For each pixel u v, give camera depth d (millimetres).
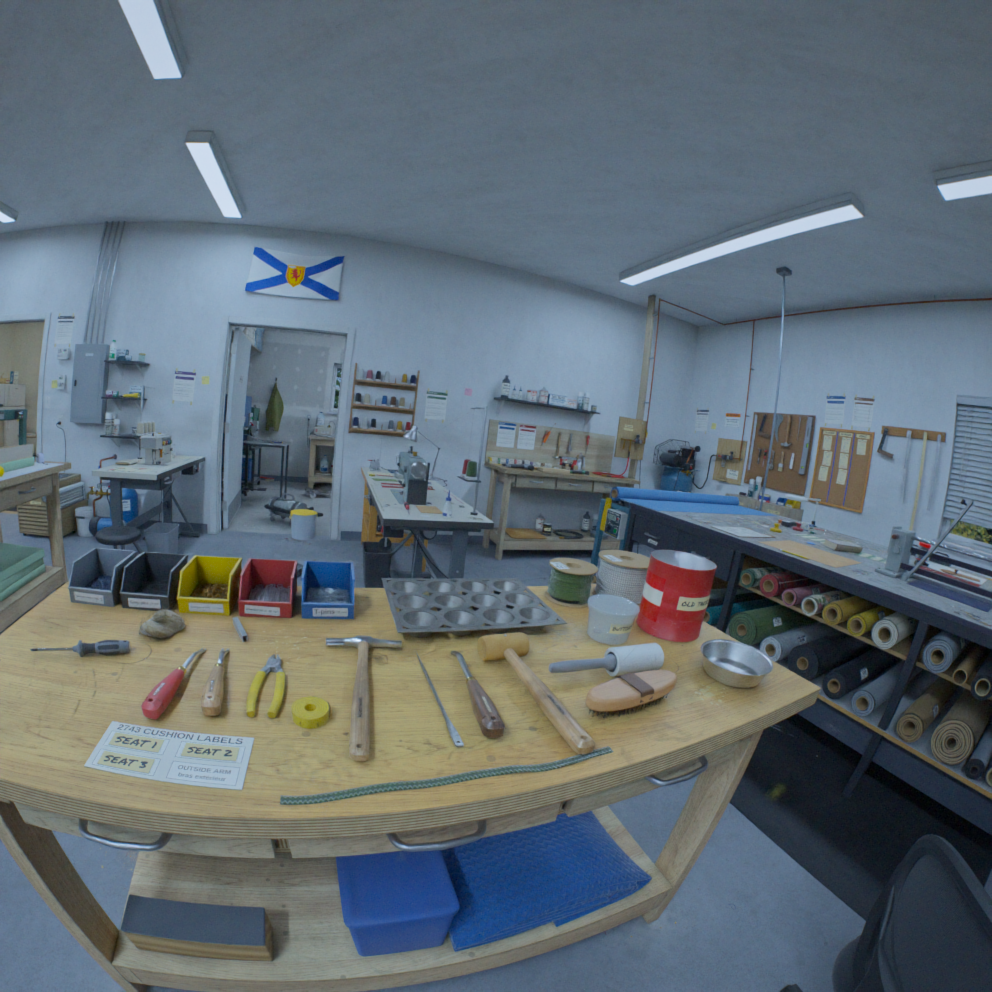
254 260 3433
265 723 487
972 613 950
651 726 577
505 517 4147
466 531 2357
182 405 3469
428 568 3713
